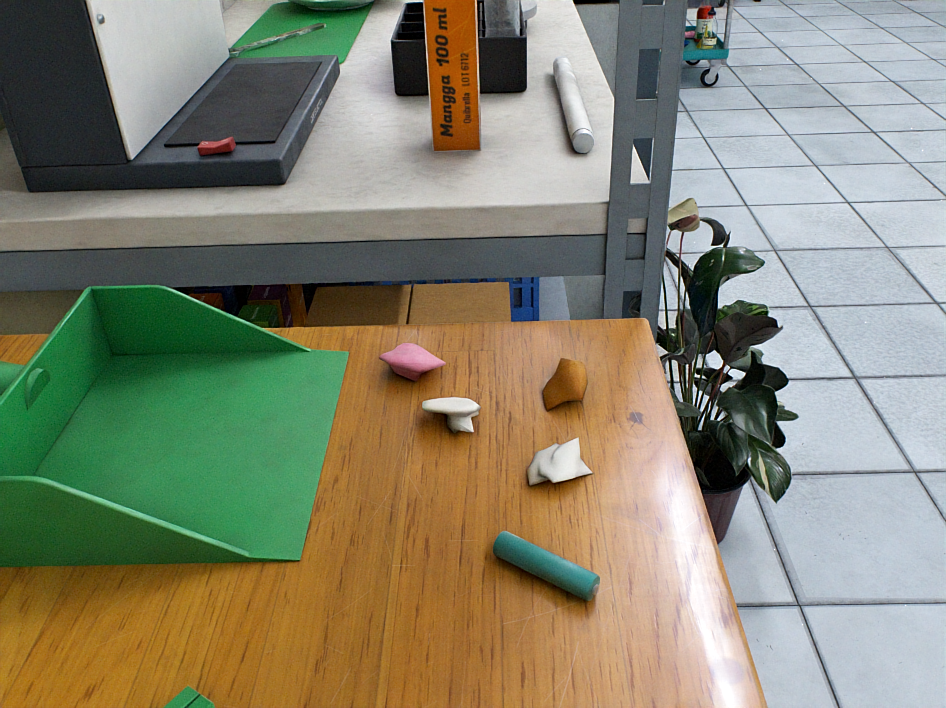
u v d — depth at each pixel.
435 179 0.561
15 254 0.544
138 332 0.455
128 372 0.449
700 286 1.128
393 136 0.634
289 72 0.716
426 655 0.301
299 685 0.292
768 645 1.273
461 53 0.567
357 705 0.285
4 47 0.515
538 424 0.407
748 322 1.156
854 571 1.385
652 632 0.305
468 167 0.577
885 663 1.240
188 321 0.452
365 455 0.393
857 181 2.704
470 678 0.292
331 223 0.530
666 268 2.267
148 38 0.587
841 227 2.435
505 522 0.354
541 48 0.831
